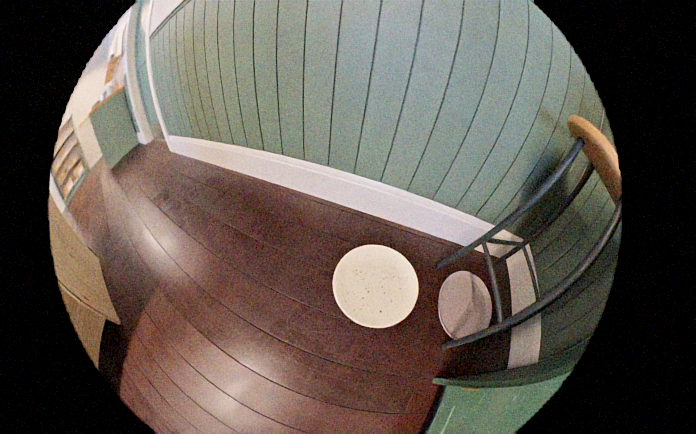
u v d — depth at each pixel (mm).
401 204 608
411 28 229
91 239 318
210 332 343
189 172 803
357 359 354
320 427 198
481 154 373
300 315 430
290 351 356
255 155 699
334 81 401
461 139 376
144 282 365
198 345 302
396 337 396
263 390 263
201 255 503
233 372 280
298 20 278
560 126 152
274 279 493
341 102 438
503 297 446
